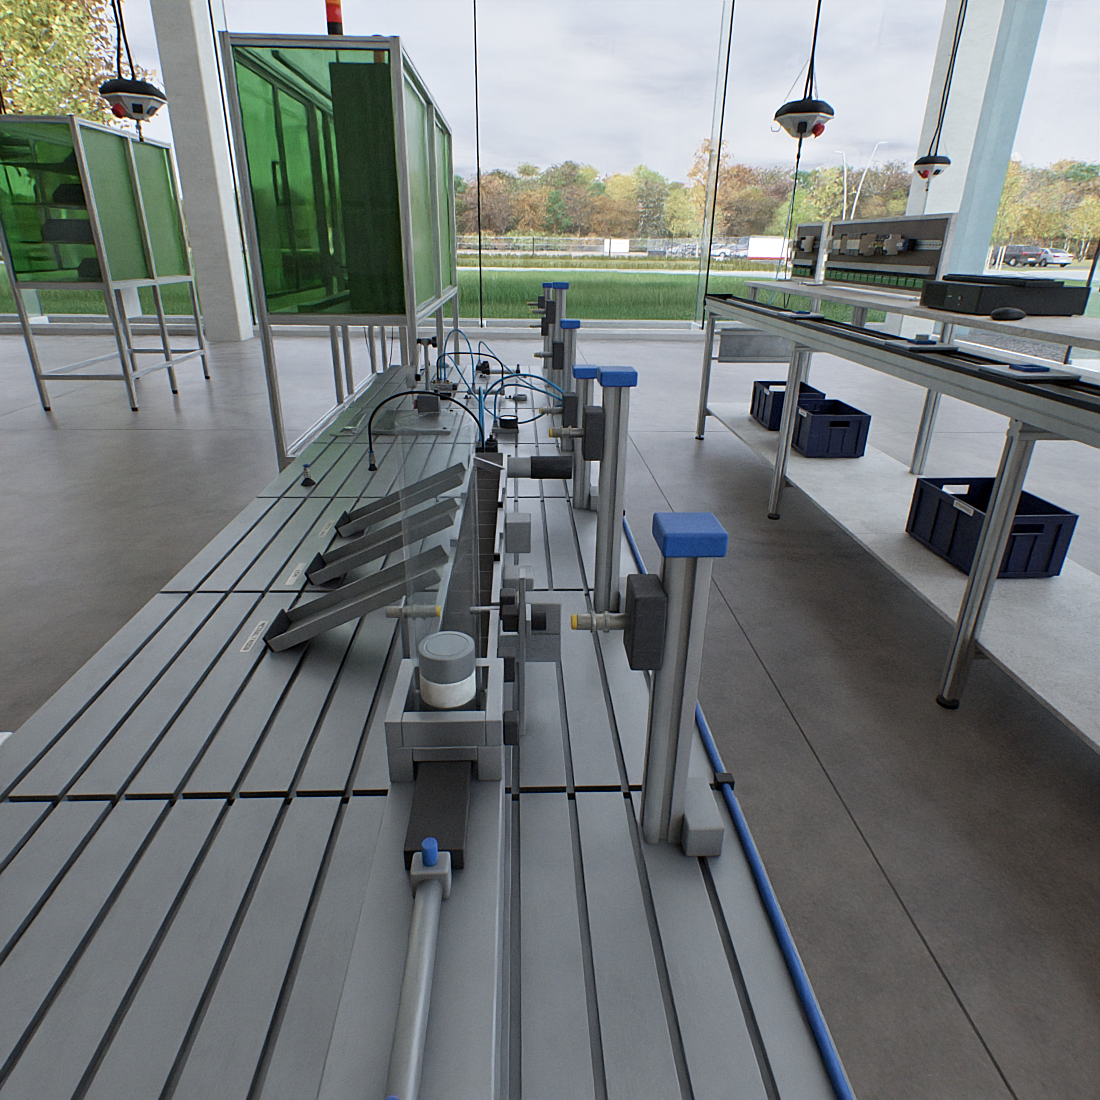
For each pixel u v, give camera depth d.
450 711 0.494
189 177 8.326
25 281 4.977
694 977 0.477
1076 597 2.181
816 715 1.980
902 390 6.535
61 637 2.310
